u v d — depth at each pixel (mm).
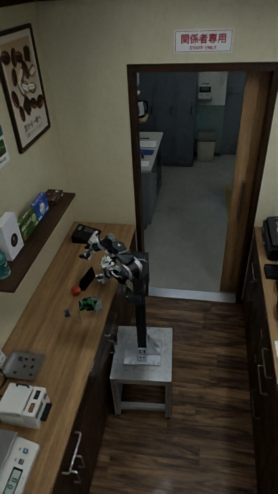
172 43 2274
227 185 5410
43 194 2321
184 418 2614
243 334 3192
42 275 2639
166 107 5468
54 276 2634
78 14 2268
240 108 5831
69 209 3094
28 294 2437
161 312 3446
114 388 2448
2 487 1476
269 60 2239
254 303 2724
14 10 2040
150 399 2744
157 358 2464
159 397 2754
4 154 2031
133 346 2553
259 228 2909
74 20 2292
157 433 2538
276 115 2421
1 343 2133
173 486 2270
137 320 2293
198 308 3464
